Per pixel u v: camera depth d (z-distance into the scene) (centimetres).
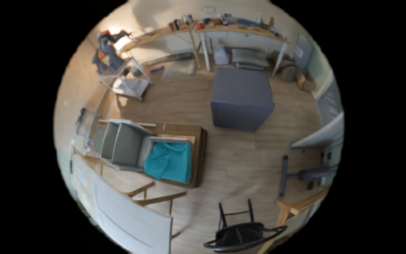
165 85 163.6
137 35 132.5
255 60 126.7
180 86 155.9
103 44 65.9
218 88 78.8
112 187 46.3
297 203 50.6
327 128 36.5
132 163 89.3
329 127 33.7
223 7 79.7
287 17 41.0
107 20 55.1
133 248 23.4
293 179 81.5
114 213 38.3
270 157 98.9
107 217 36.0
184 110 138.9
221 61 150.7
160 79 172.5
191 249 68.1
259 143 107.1
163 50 178.7
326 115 89.0
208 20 96.4
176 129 103.3
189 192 102.3
